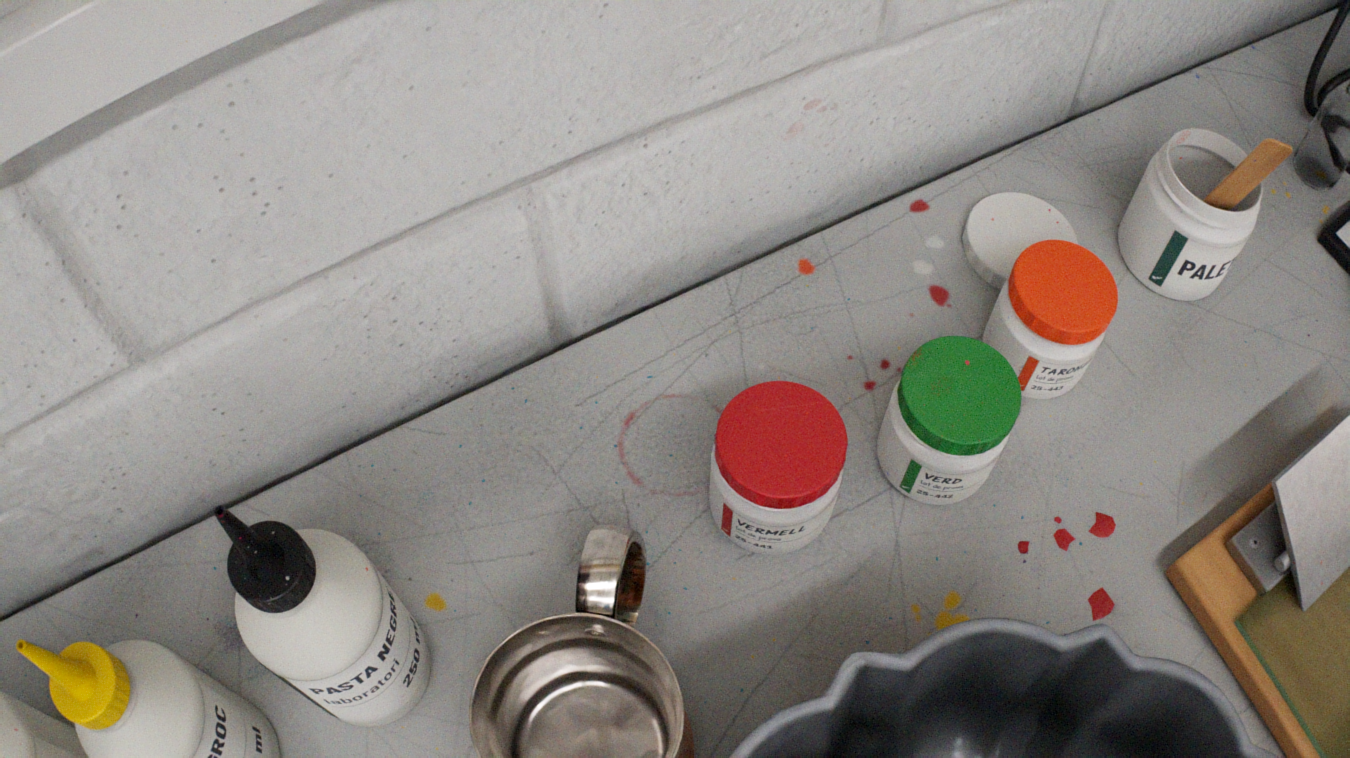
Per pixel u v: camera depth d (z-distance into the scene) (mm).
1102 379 535
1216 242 511
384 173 416
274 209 397
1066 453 512
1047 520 492
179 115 335
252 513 495
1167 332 551
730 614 470
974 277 570
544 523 494
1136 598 469
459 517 496
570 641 403
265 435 508
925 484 479
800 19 473
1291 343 547
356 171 407
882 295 563
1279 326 553
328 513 496
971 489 486
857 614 469
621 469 509
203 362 441
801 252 579
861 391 532
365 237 440
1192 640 455
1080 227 590
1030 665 379
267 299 439
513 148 446
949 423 448
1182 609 464
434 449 515
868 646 461
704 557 485
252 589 331
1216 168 551
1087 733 403
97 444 439
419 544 488
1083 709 393
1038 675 380
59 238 346
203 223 381
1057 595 471
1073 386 527
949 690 408
